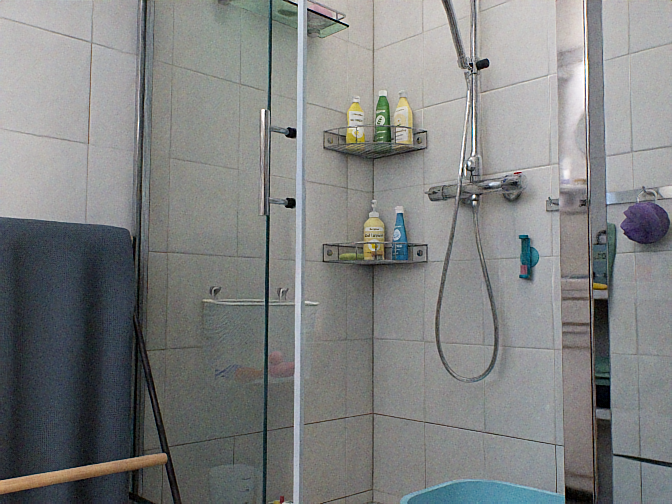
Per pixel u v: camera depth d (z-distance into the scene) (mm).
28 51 1528
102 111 1645
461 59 1886
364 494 2214
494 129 1969
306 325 1906
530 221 1867
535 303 1843
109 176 1649
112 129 1661
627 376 1650
